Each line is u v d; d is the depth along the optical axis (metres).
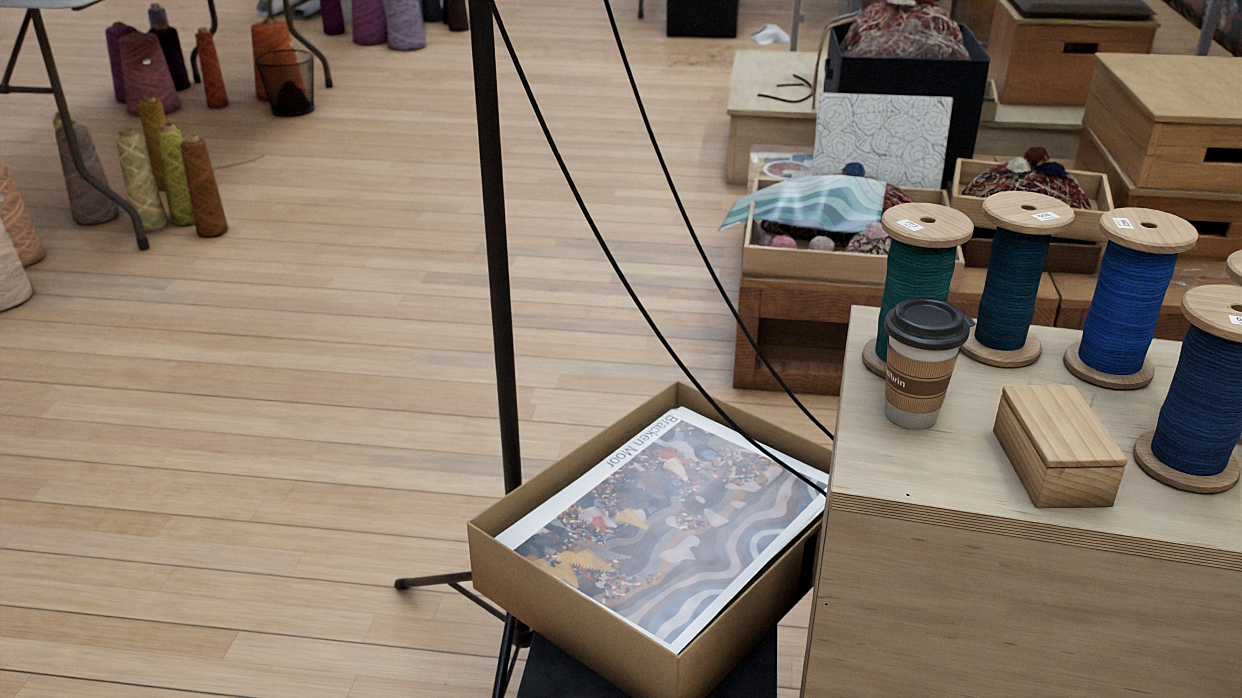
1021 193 0.976
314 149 3.560
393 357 2.411
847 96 2.380
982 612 0.865
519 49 4.617
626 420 1.461
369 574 1.804
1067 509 0.819
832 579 0.885
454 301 2.641
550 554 1.254
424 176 3.352
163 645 1.666
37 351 2.434
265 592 1.767
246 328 2.525
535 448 2.113
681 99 4.020
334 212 3.111
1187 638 0.829
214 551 1.853
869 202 2.234
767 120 3.169
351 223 3.044
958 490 0.839
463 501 1.971
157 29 3.997
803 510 1.323
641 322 2.550
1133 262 0.911
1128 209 0.945
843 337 2.489
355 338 2.485
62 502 1.968
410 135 3.677
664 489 1.359
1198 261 2.223
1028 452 0.832
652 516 1.313
